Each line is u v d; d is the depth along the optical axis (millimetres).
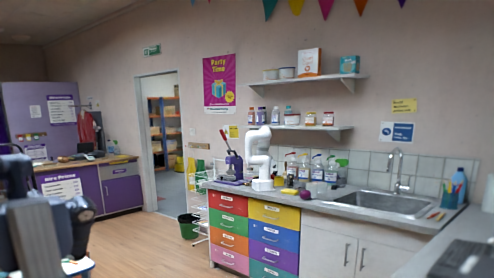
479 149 1895
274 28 2654
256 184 2424
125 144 4748
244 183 2620
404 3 1983
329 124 2369
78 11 4076
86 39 4832
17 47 5753
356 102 2345
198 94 3451
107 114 4906
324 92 2494
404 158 2200
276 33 2653
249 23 2808
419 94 2049
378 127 2280
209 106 3374
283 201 2225
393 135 2220
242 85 2742
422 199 2079
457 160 1980
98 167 4245
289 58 2628
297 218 2222
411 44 2009
